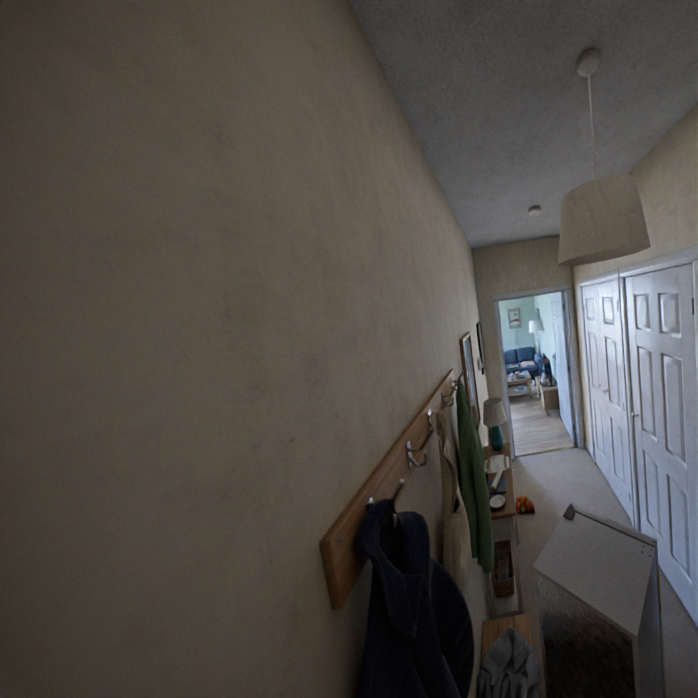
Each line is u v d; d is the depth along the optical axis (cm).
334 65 54.5
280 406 32.9
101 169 19.7
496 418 222.3
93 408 18.1
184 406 23.2
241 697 25.1
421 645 46.2
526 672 120.2
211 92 28.5
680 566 179.1
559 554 128.4
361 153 62.3
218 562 24.5
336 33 56.7
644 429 207.8
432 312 111.9
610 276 234.2
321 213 45.0
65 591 16.2
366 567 46.8
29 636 14.9
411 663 44.5
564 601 114.7
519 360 748.6
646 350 192.9
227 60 30.8
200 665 22.3
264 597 28.3
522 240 345.8
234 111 31.0
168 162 23.9
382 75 82.3
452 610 61.0
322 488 38.4
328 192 47.6
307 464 36.1
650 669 109.9
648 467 207.3
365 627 44.7
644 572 114.5
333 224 48.1
